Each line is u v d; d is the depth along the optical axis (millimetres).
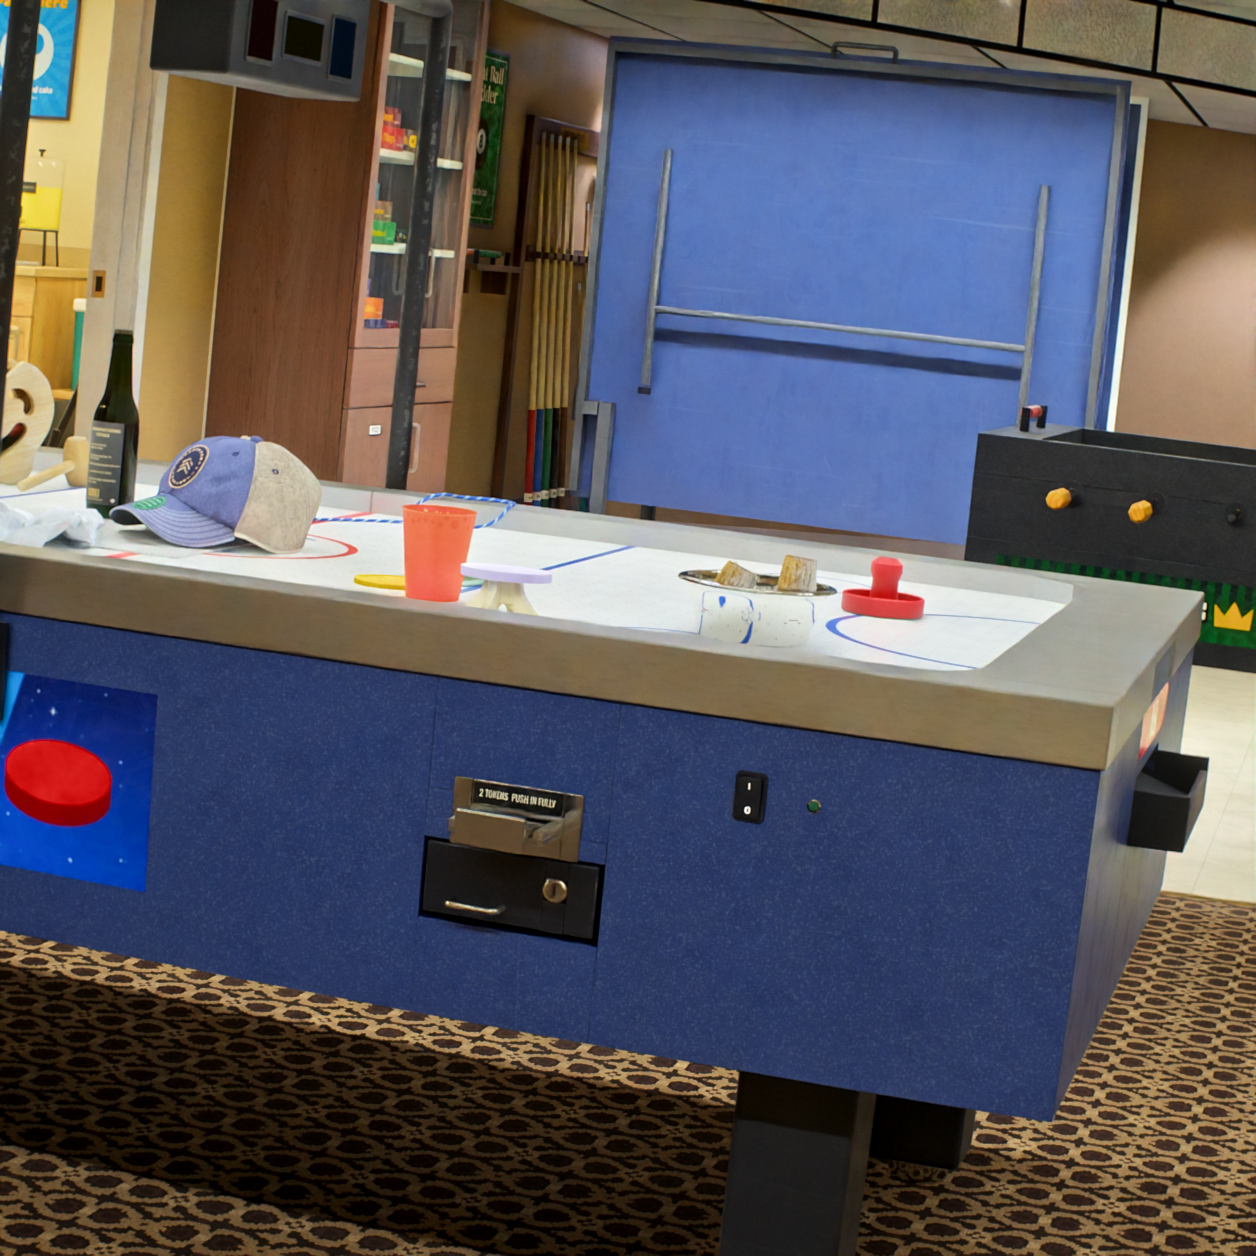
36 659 2662
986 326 7562
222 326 7155
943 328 7598
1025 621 3166
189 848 2635
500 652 2515
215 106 6989
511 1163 3365
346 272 7038
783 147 7657
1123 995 4484
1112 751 2402
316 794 2589
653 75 7736
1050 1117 2416
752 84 7657
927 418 7647
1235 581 4768
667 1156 3451
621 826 2504
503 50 9072
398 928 2579
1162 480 4787
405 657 2543
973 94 7478
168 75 6697
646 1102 3672
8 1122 3298
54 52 11284
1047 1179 3487
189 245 6965
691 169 7744
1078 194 7433
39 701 2665
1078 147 7414
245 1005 3936
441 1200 3203
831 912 2455
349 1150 3348
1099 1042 4178
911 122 7540
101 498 3248
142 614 2617
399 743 2559
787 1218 2577
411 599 2598
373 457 7295
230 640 2593
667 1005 2510
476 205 8997
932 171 7543
